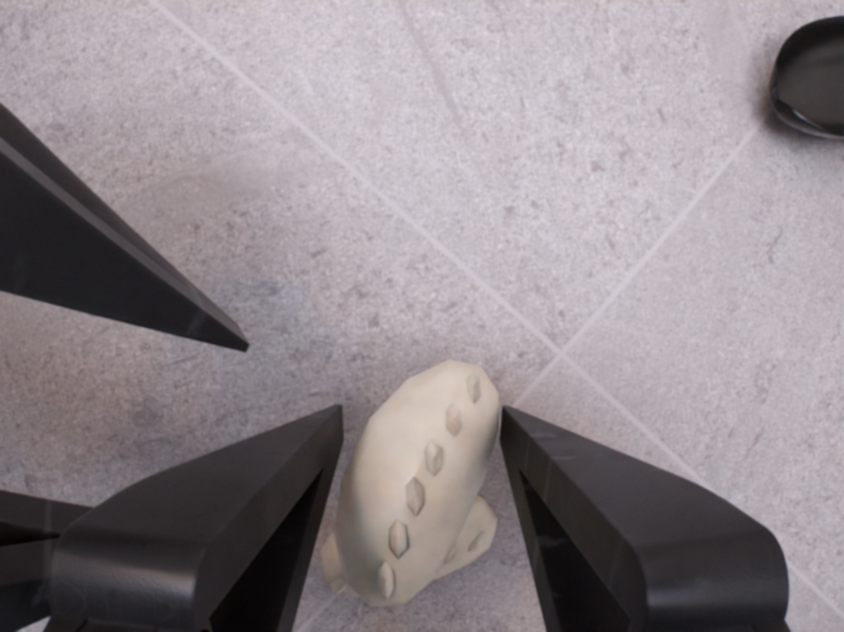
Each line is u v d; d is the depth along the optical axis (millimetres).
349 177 190
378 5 184
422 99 187
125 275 79
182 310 88
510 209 191
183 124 188
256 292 194
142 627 66
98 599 66
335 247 192
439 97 187
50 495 202
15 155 66
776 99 169
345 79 187
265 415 198
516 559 204
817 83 181
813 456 200
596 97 187
